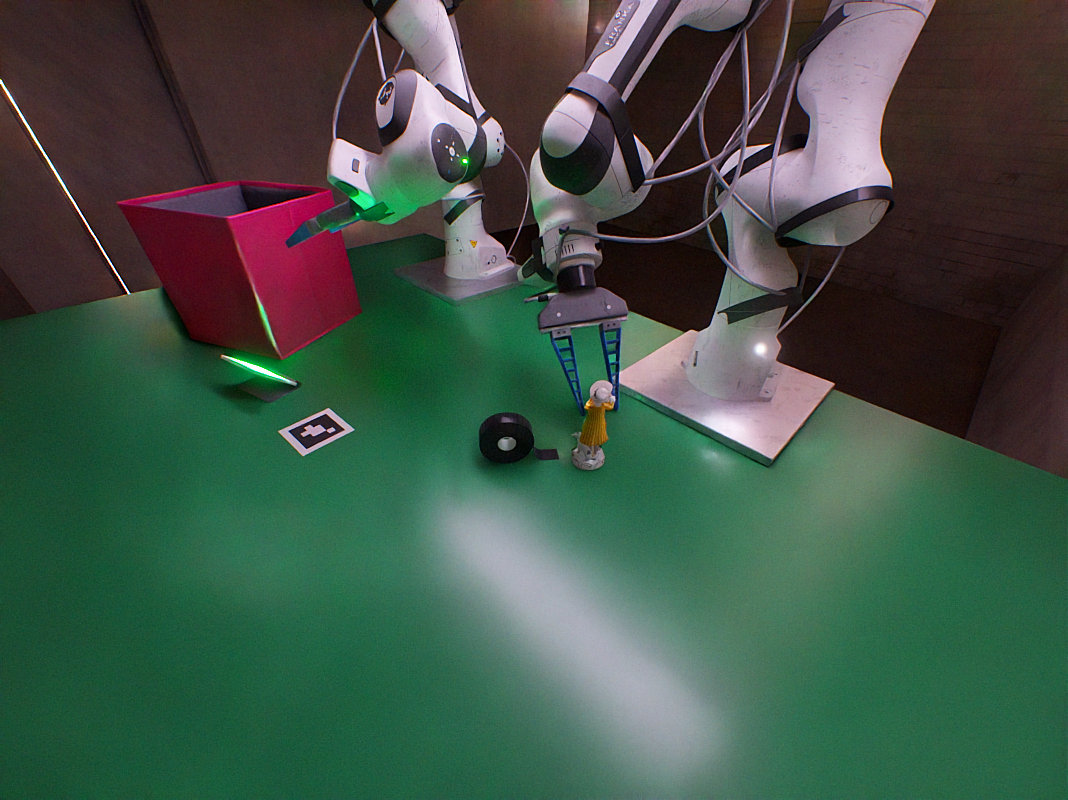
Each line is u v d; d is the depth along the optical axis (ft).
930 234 10.748
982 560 1.780
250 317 2.717
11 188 7.858
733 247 2.206
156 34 8.347
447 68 2.255
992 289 10.371
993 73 8.975
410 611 1.547
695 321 10.341
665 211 15.505
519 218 16.549
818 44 1.714
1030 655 1.477
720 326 2.415
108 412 2.406
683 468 2.171
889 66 1.623
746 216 2.105
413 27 2.149
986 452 2.331
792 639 1.503
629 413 2.527
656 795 1.159
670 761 1.220
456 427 2.382
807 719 1.310
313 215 2.849
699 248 15.169
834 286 12.517
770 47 11.419
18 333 3.105
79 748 1.203
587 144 1.518
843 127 1.702
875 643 1.498
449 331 3.299
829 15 1.672
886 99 1.704
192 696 1.315
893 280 11.672
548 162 1.615
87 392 2.551
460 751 1.225
